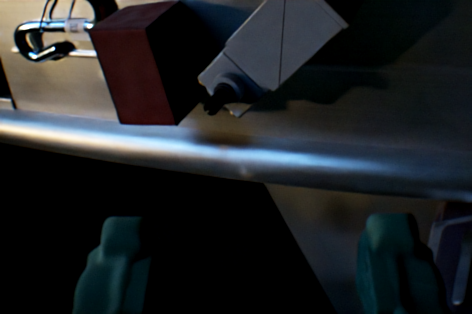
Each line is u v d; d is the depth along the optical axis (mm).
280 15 365
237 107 406
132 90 422
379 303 150
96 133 508
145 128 497
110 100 508
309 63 420
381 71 404
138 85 418
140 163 495
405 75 398
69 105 531
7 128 548
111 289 158
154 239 179
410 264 168
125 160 500
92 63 500
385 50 397
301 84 431
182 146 474
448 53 381
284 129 451
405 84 401
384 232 172
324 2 351
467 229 407
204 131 480
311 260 600
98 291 158
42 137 531
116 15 437
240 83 392
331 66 414
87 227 2055
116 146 498
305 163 433
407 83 400
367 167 416
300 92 434
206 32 444
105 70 424
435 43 382
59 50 497
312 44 364
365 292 168
